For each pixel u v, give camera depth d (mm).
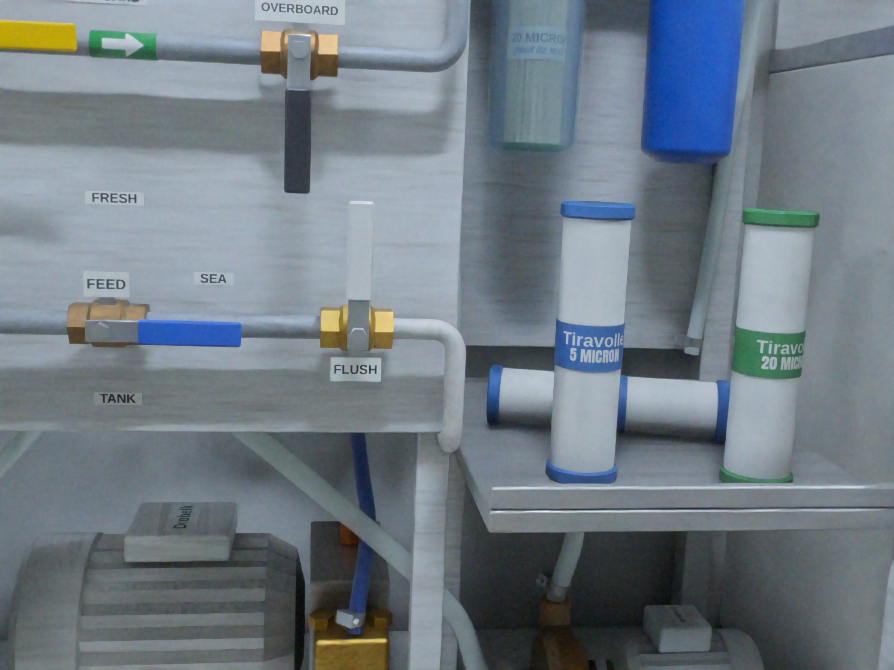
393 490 1415
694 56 1137
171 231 855
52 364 862
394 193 873
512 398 1074
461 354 867
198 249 861
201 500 1382
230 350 879
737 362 913
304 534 1409
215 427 889
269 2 795
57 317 819
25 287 848
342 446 1394
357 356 854
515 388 1075
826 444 1204
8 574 1367
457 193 880
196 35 830
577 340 891
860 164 1139
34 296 850
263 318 842
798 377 908
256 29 835
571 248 886
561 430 913
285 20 798
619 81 1302
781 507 873
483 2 1263
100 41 784
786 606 1298
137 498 1371
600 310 884
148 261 857
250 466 1383
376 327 845
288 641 1089
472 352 1394
